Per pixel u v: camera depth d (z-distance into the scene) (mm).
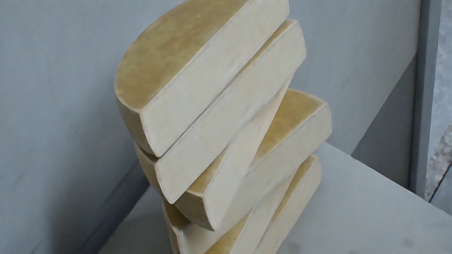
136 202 610
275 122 524
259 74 482
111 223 630
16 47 474
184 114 442
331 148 609
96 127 569
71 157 557
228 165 475
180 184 452
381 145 1164
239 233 509
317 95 892
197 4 497
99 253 588
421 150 1314
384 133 1155
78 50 523
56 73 512
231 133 474
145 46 476
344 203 579
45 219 557
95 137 572
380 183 584
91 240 615
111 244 591
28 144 514
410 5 1050
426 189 1575
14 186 517
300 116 522
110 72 560
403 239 555
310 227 572
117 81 455
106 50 547
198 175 461
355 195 582
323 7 822
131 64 465
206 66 450
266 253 550
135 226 597
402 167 1305
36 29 483
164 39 473
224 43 459
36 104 507
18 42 474
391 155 1226
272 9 489
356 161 599
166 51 460
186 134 447
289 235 571
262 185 515
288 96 539
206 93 453
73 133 549
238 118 476
